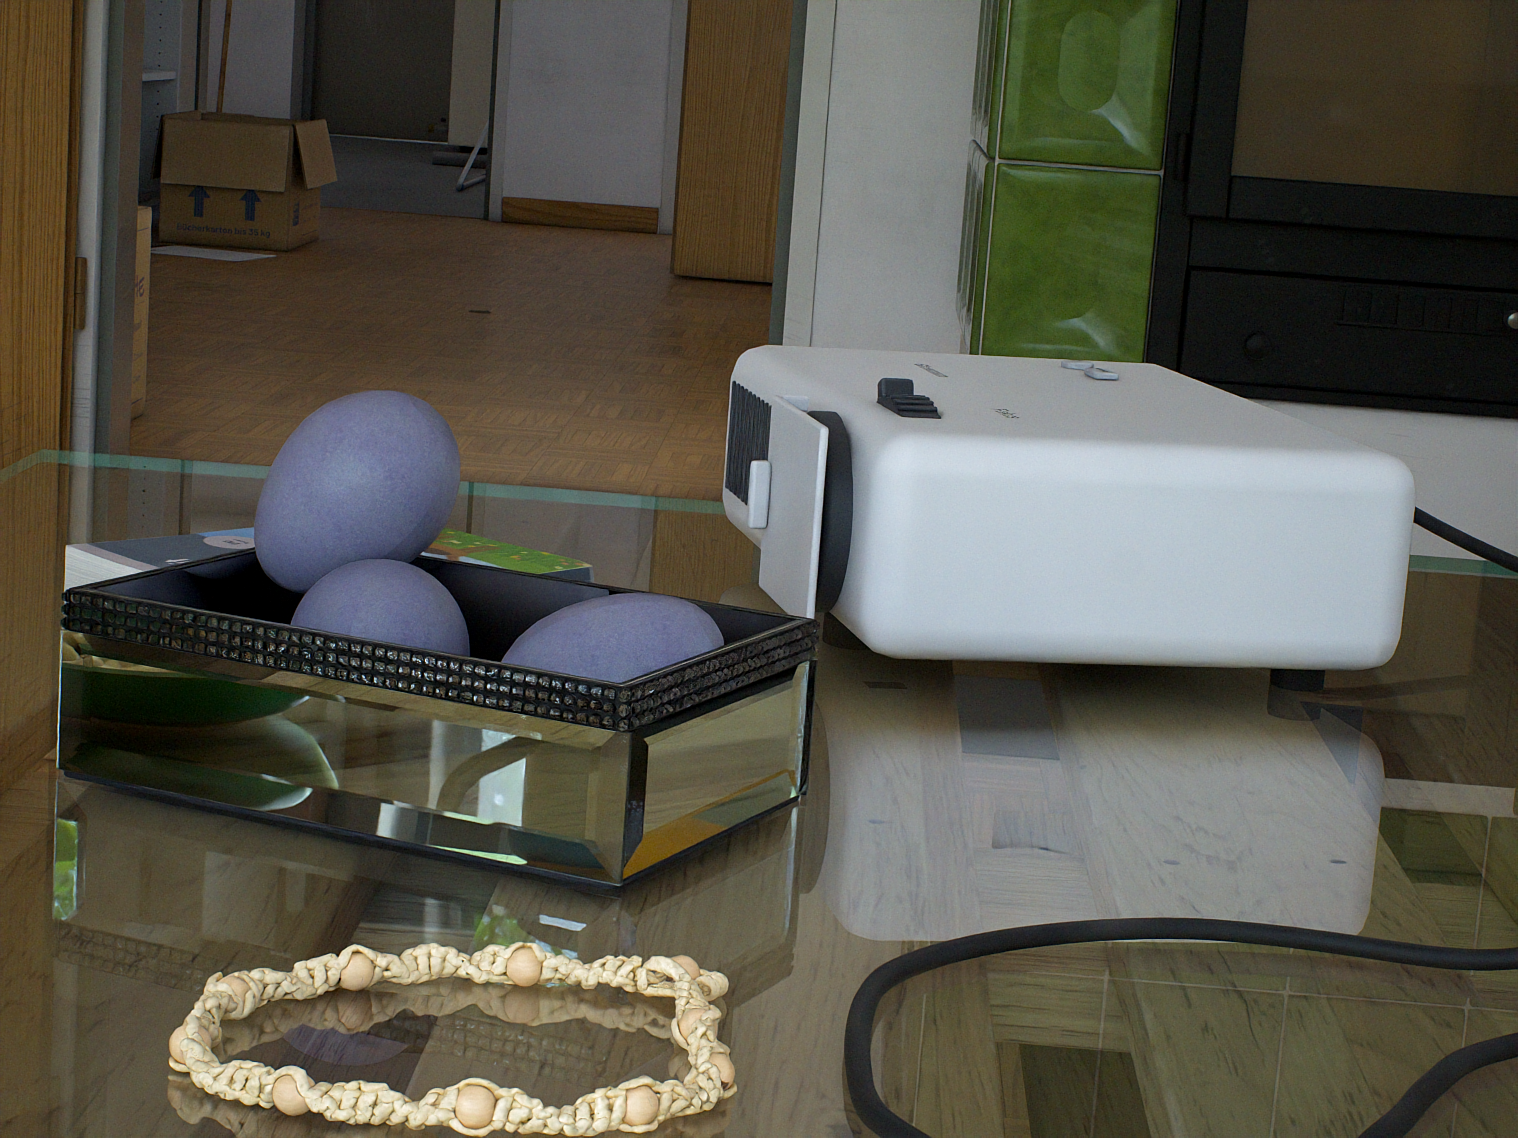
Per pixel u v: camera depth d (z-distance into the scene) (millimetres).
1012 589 1147
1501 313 3209
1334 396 3239
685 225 7414
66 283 3884
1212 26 3148
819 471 1154
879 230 3859
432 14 12896
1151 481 1150
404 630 962
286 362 5275
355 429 994
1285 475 1162
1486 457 3256
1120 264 3230
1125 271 3229
